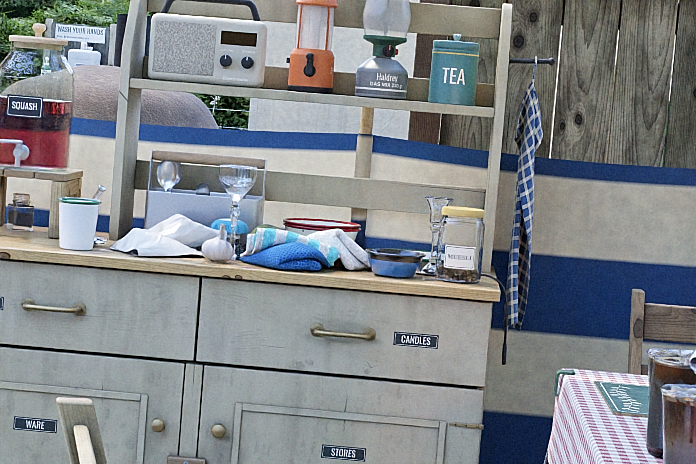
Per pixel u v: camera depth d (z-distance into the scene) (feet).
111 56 42.073
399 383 11.200
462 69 12.140
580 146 13.171
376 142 12.779
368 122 12.737
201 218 12.221
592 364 12.741
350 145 12.809
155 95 13.955
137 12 12.270
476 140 13.208
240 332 11.228
